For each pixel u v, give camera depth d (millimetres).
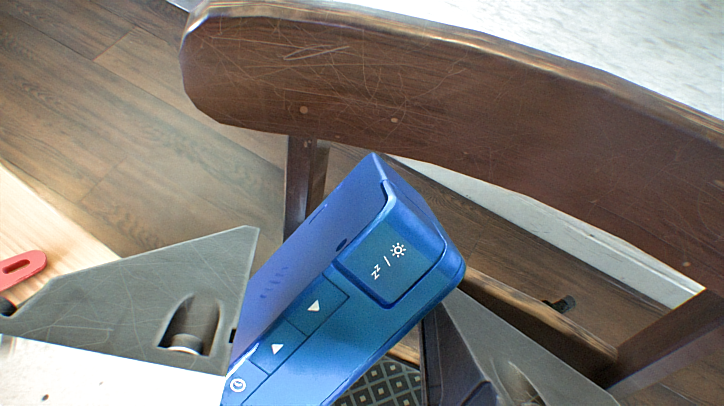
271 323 112
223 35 302
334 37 298
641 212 330
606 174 321
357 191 137
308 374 114
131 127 1310
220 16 292
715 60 730
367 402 574
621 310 1193
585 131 306
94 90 1356
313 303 109
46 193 1194
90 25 1471
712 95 772
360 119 348
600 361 467
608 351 464
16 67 1369
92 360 63
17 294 334
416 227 107
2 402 55
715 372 1140
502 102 310
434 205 1285
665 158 295
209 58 316
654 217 328
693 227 317
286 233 472
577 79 286
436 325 120
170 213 1201
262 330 114
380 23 291
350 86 326
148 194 1220
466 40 292
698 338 368
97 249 355
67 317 71
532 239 1265
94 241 358
